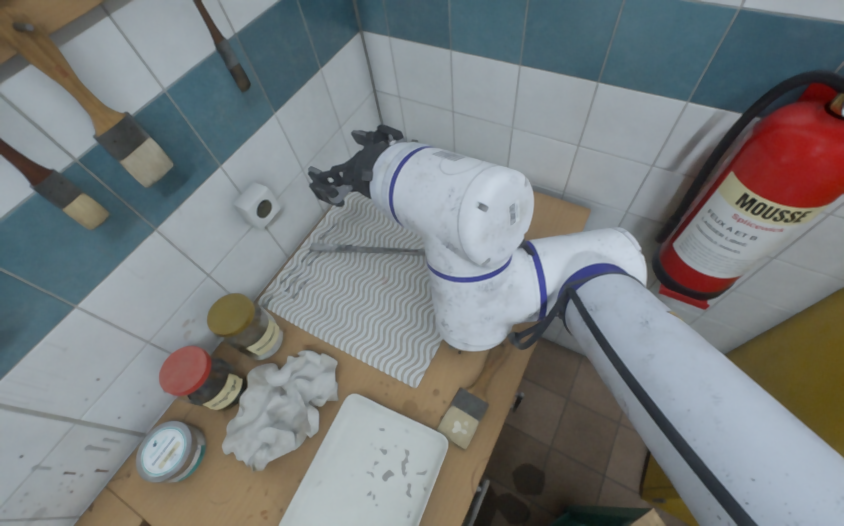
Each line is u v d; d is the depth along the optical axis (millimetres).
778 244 628
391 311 849
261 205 759
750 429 225
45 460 606
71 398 606
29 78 432
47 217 494
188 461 689
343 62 867
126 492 711
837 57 531
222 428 754
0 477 557
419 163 410
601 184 894
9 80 419
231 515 677
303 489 677
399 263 910
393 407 746
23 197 466
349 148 1004
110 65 493
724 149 590
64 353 572
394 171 427
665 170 789
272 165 794
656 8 585
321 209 995
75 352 585
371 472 690
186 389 651
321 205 989
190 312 748
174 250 669
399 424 726
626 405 303
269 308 880
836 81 470
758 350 1007
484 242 369
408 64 889
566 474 1438
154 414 762
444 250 403
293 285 905
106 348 626
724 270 698
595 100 743
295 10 706
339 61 854
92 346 605
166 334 718
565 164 898
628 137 771
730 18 553
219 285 789
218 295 795
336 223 984
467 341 476
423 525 645
